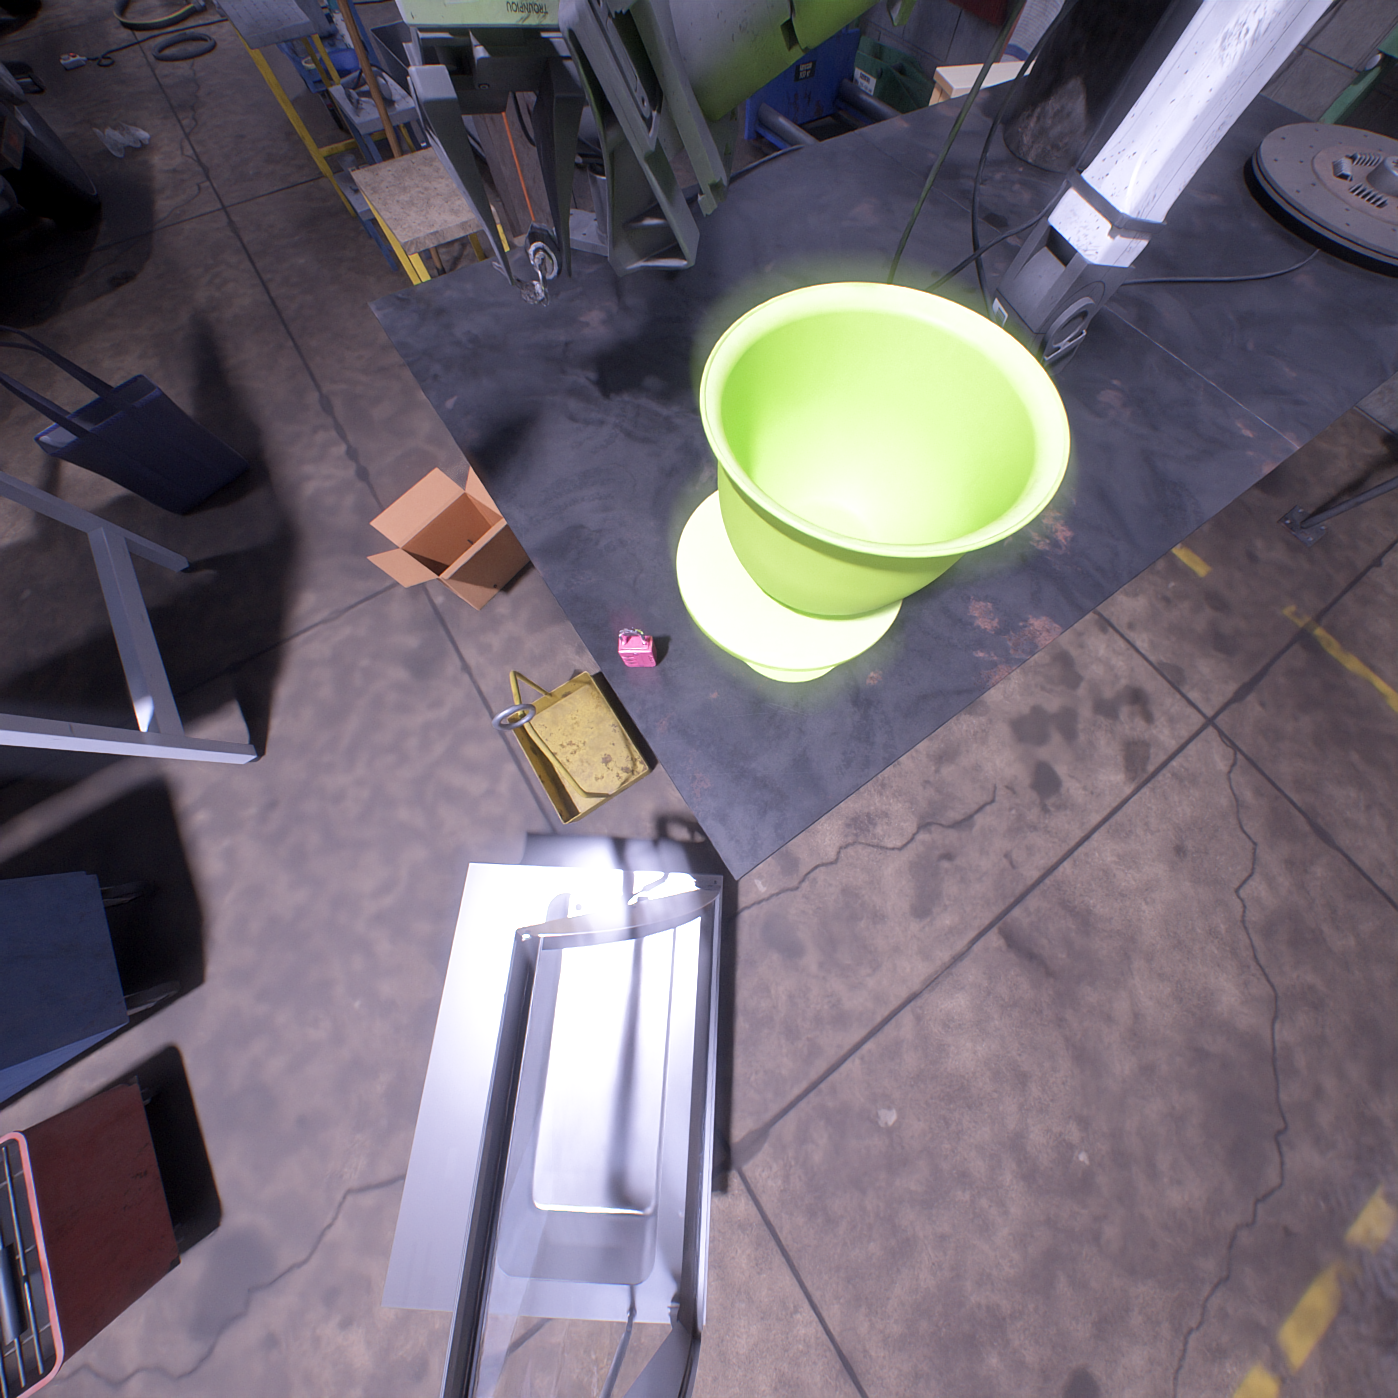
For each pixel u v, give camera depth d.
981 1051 0.960
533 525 0.376
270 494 1.419
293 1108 0.909
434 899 1.043
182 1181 0.866
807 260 0.502
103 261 1.805
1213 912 1.057
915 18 2.061
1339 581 1.377
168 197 1.961
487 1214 0.424
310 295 1.742
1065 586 0.365
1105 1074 0.948
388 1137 0.897
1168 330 0.475
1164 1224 0.866
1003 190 0.560
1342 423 1.610
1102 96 0.509
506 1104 0.455
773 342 0.253
